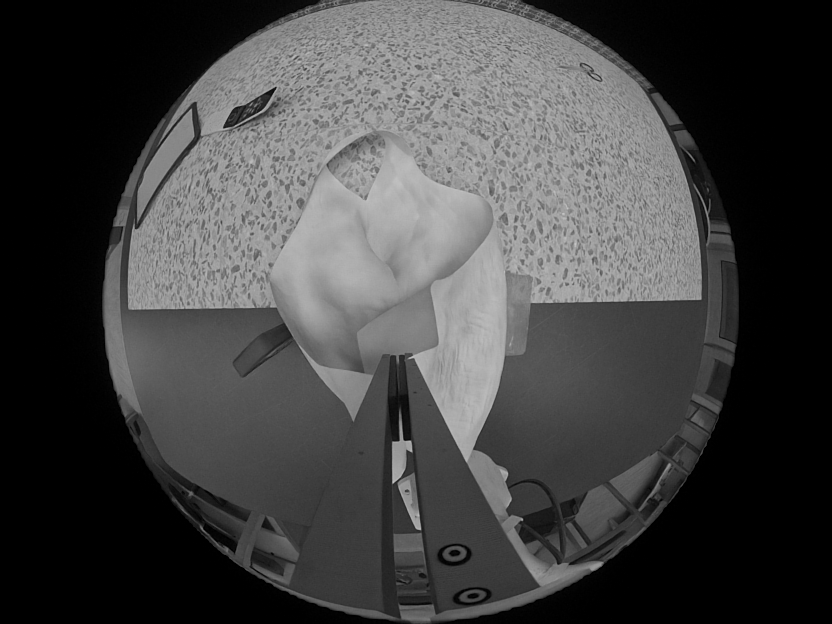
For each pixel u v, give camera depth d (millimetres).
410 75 328
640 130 372
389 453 52
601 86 352
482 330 284
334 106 324
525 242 370
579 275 383
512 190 361
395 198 333
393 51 317
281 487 378
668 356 432
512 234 367
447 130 344
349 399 116
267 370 356
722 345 1032
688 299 426
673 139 388
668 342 427
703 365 1331
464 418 313
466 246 328
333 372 132
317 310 306
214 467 362
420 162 346
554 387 399
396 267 312
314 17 268
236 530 866
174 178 299
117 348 910
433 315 123
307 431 371
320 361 301
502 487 341
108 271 799
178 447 349
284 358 357
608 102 358
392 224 346
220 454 361
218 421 355
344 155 336
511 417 397
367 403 58
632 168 377
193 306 333
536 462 415
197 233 322
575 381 403
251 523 679
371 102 329
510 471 411
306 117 322
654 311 411
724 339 999
